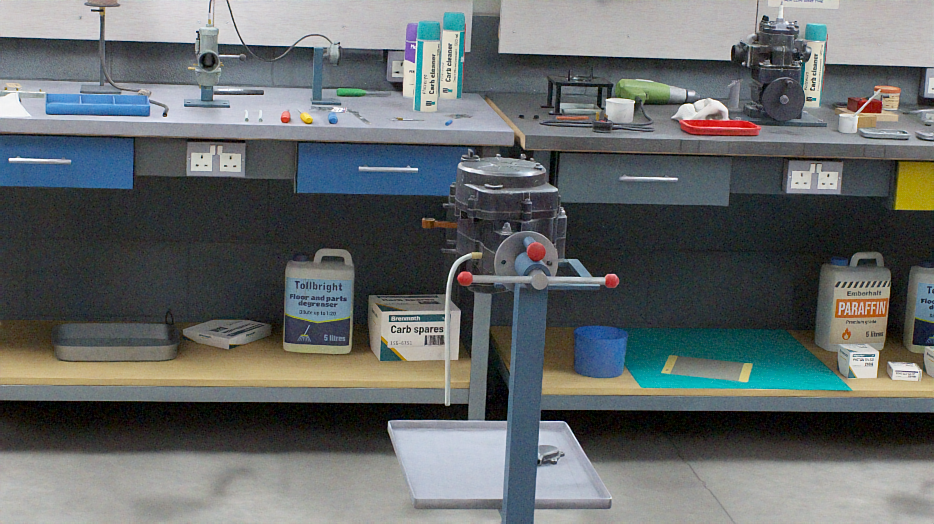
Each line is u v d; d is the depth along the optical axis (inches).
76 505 198.97
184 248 233.21
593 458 220.93
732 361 228.88
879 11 236.84
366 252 236.25
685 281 242.39
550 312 240.94
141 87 224.99
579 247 239.65
